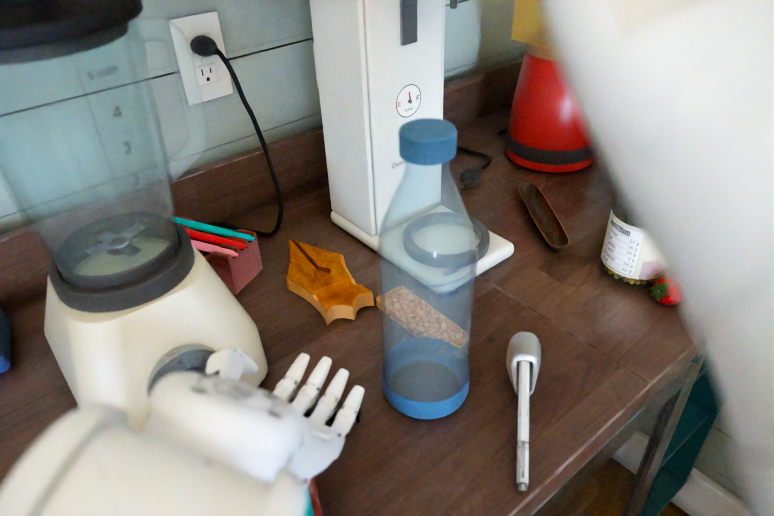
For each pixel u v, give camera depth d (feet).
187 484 0.666
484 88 3.721
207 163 2.854
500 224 2.768
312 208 2.959
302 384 1.994
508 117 3.817
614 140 0.410
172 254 1.708
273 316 2.289
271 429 0.865
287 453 0.893
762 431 0.355
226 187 2.822
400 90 2.294
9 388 2.032
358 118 2.296
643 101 0.378
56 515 0.604
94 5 1.260
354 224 2.678
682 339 2.099
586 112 0.430
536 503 1.680
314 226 2.818
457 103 3.620
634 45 0.378
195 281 1.716
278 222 2.659
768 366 0.345
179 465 0.689
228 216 2.903
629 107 0.387
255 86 2.835
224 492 0.675
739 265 0.351
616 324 2.176
